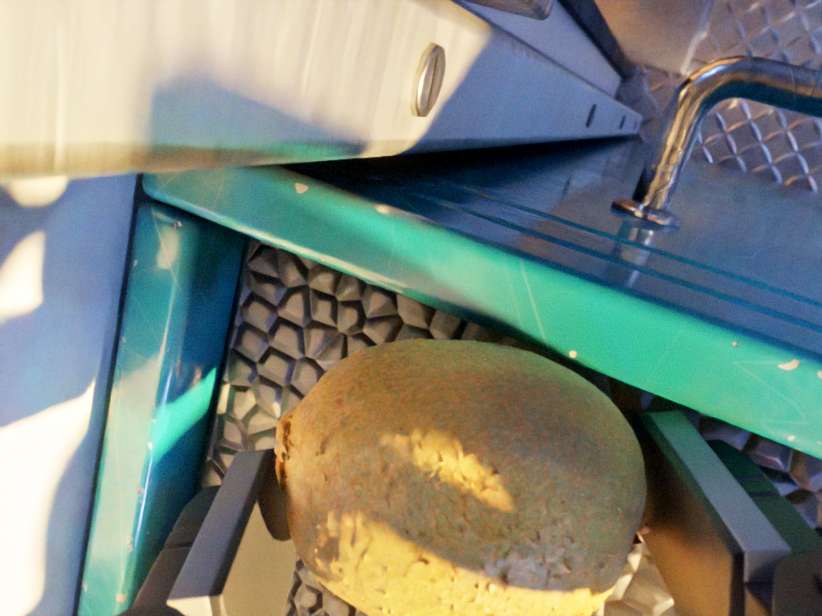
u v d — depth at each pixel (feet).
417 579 0.302
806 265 0.613
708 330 0.333
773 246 0.682
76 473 0.500
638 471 0.322
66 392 0.459
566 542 0.298
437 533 0.297
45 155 0.169
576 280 0.350
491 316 0.367
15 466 0.440
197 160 0.226
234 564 0.297
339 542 0.311
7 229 0.372
